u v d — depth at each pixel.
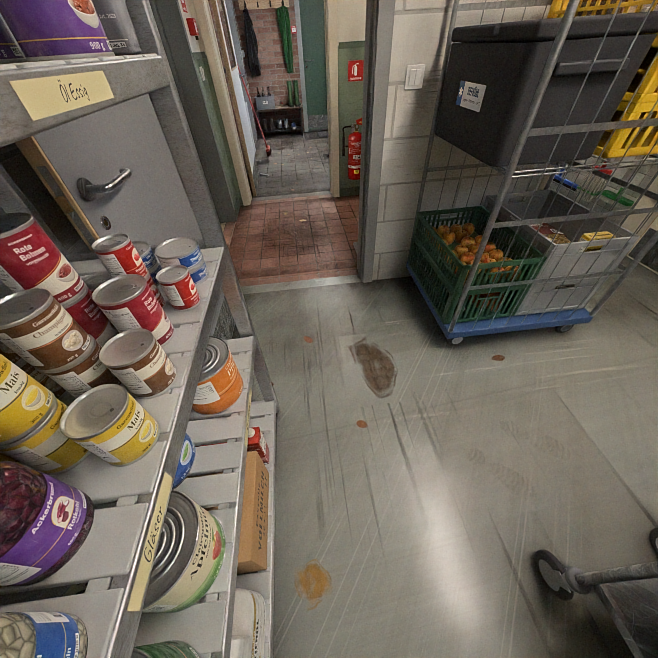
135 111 0.957
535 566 0.966
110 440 0.318
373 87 1.347
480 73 1.017
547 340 1.659
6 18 0.321
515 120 0.922
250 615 0.682
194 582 0.469
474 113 1.074
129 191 0.887
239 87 3.215
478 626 0.875
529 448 1.238
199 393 0.704
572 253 1.309
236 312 0.910
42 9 0.314
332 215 2.989
